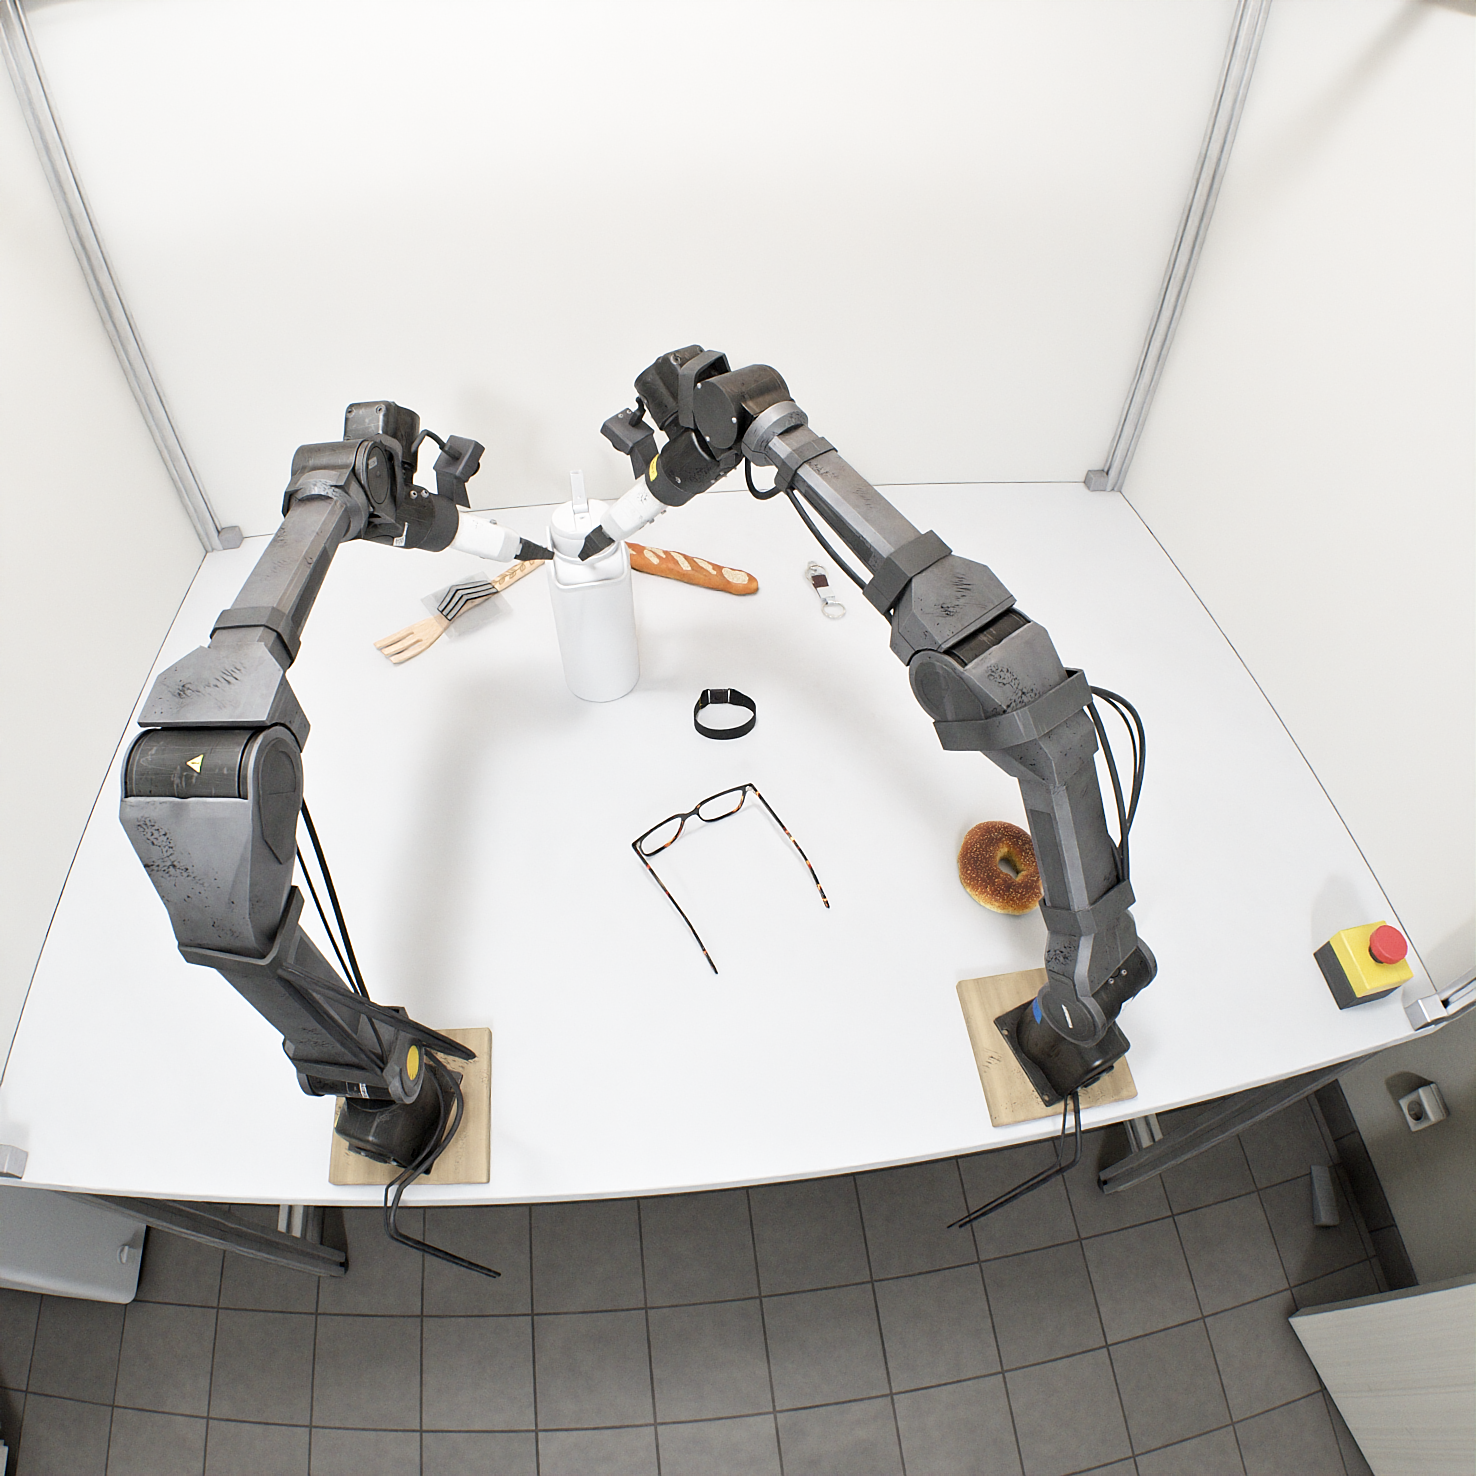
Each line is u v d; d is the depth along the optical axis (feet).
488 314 3.409
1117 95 2.838
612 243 3.235
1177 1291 4.109
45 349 2.654
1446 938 2.343
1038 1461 3.560
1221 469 3.443
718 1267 4.372
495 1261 4.370
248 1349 3.915
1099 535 4.058
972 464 4.257
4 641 2.476
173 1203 2.793
